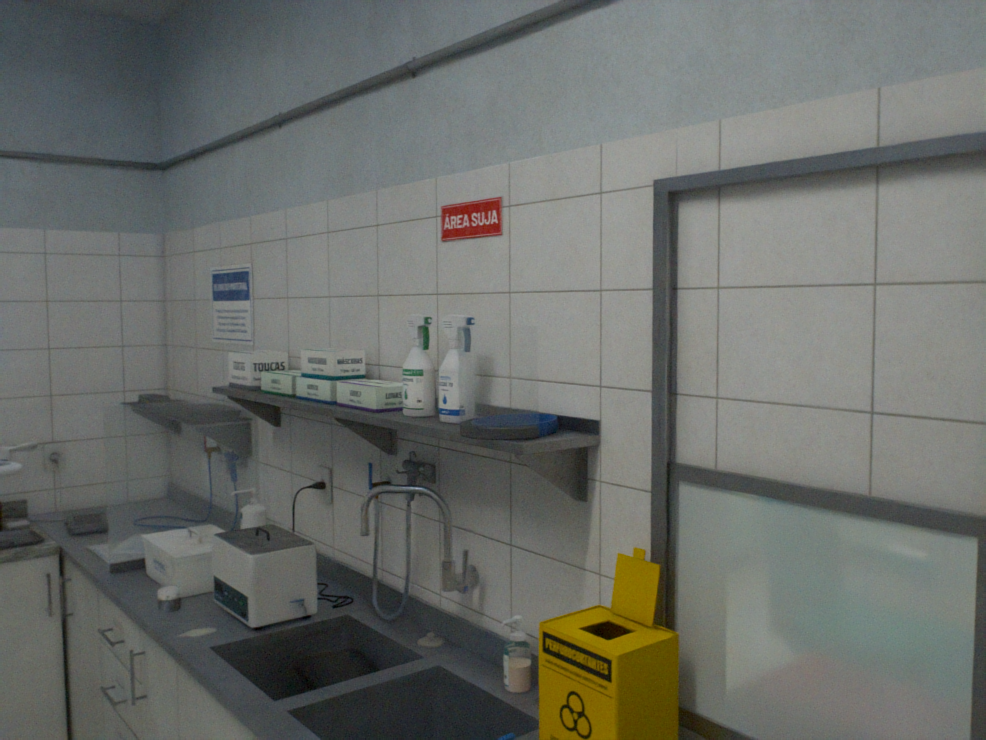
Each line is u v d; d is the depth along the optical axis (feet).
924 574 4.347
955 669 4.247
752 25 5.055
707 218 5.340
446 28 7.383
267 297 10.378
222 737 6.776
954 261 4.208
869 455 4.595
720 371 5.319
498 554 7.123
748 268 5.127
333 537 9.356
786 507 4.949
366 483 8.748
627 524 5.984
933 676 4.334
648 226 5.711
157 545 9.120
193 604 8.589
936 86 4.233
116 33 12.692
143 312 13.108
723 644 5.338
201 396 12.255
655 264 5.542
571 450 6.247
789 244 4.907
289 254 9.863
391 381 8.286
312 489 9.691
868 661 4.602
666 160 5.567
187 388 12.687
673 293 5.575
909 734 4.443
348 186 8.803
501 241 6.903
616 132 5.927
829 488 4.785
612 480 6.076
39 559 10.634
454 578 7.188
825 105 4.695
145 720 8.388
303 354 8.556
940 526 4.248
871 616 4.577
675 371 5.593
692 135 5.398
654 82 5.647
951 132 4.189
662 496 5.588
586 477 6.260
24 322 12.141
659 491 5.607
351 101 8.678
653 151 5.647
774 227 4.977
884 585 4.514
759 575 5.112
